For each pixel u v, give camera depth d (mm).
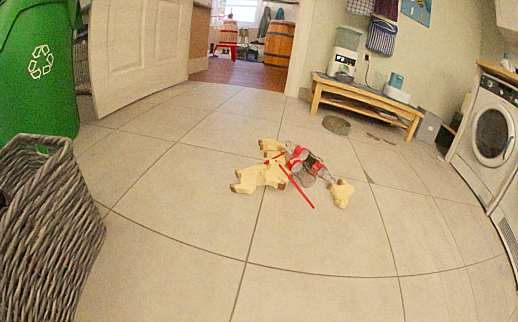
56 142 218
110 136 714
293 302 306
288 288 332
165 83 1386
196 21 1807
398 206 573
